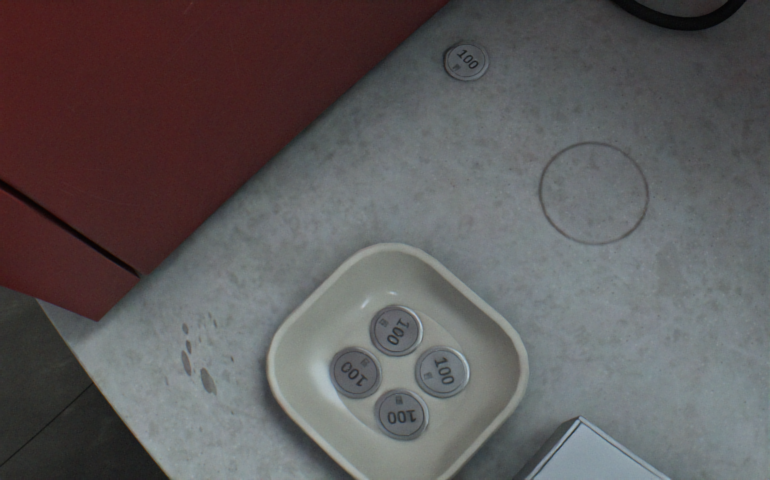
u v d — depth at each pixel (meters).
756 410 0.312
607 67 0.407
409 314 0.311
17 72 0.170
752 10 0.444
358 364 0.293
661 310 0.335
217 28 0.247
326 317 0.299
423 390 0.293
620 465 0.228
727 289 0.345
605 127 0.386
